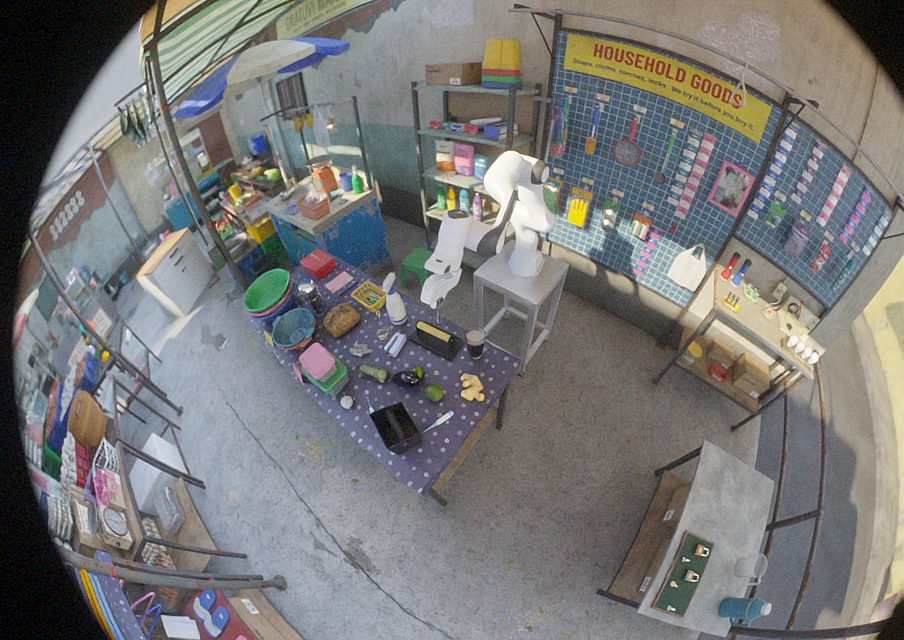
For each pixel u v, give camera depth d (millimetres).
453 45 1374
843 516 1132
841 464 1465
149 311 2383
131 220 2516
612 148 1450
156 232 3307
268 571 1168
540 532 1493
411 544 1424
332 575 1249
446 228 827
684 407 1949
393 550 1393
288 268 2712
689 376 2104
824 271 975
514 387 2027
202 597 605
